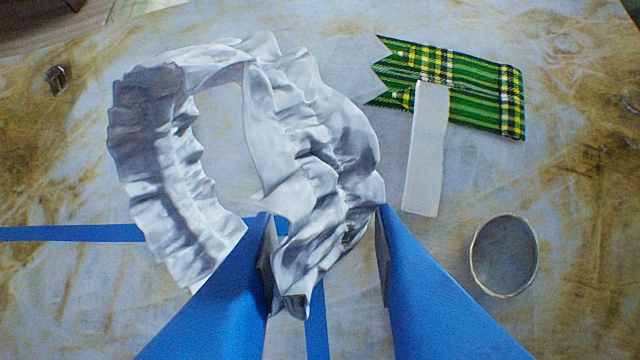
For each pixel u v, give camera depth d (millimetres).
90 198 351
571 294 267
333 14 397
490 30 373
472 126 332
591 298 263
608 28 361
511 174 314
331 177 89
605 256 273
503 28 372
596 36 359
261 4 415
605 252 275
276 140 76
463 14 383
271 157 73
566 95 335
